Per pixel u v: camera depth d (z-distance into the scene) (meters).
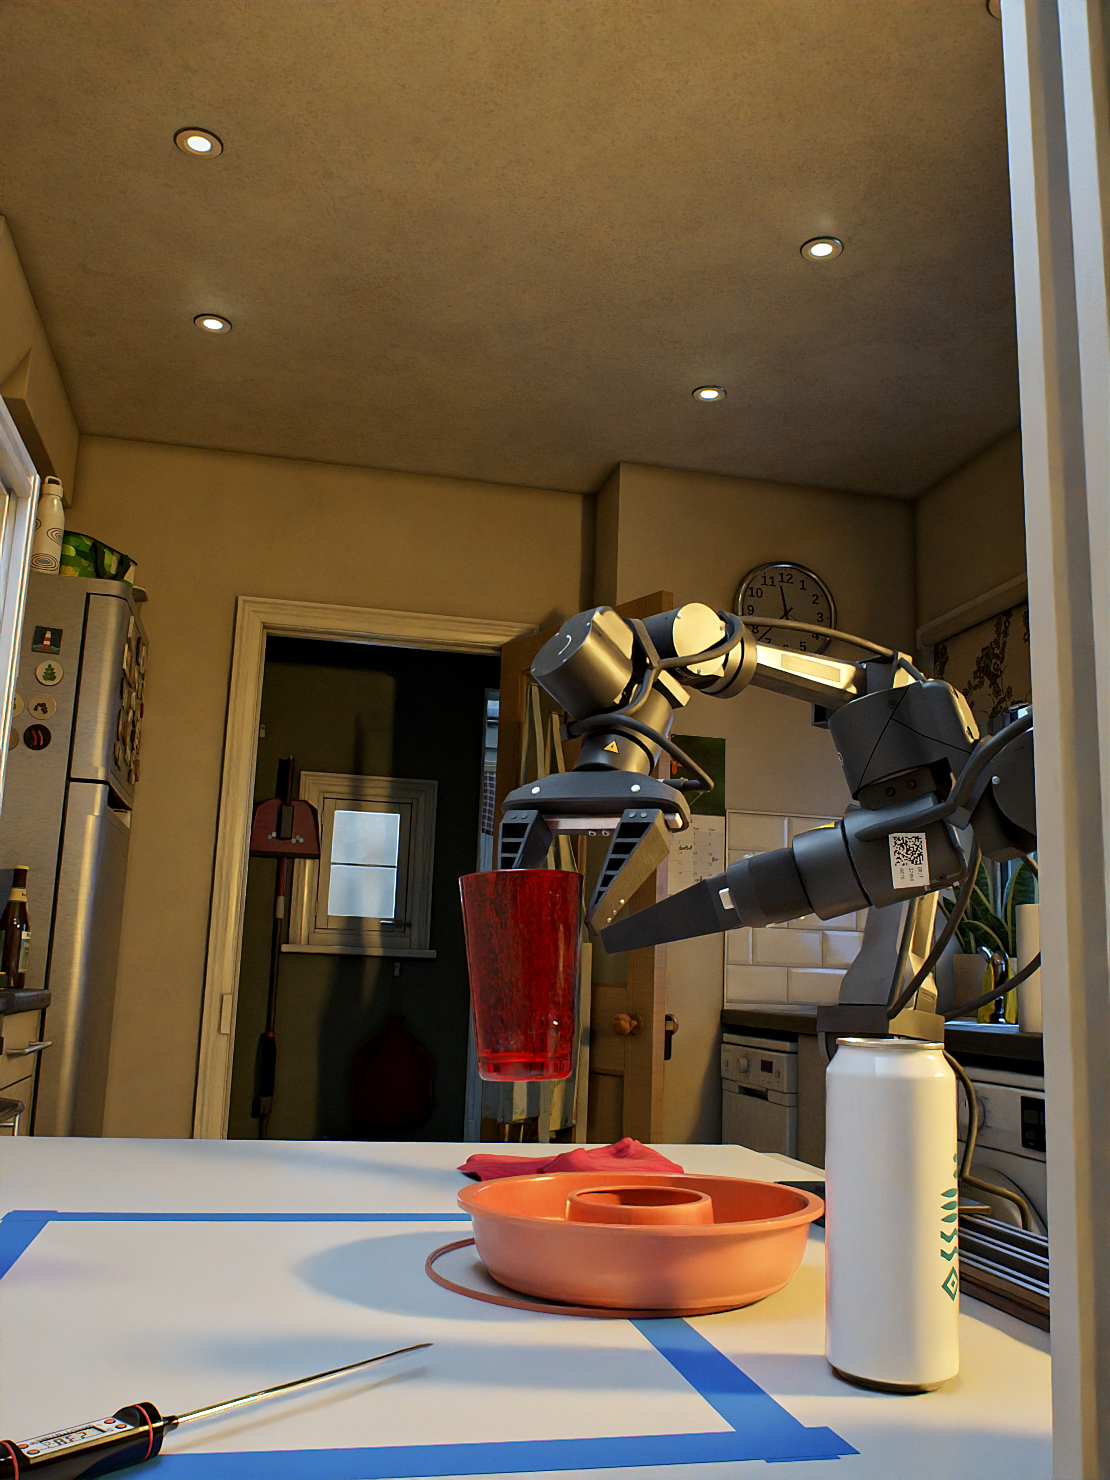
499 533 3.823
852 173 2.306
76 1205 0.973
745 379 3.121
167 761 3.486
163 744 3.491
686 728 3.555
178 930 3.415
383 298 2.805
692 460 3.621
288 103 2.173
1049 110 0.159
